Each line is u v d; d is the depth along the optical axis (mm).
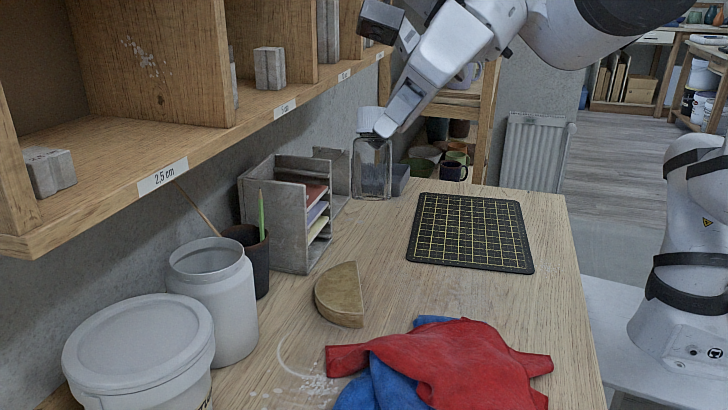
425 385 530
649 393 809
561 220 1000
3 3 403
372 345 554
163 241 654
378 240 911
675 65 4998
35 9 431
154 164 377
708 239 806
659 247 2627
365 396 549
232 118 470
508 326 693
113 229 563
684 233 825
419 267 829
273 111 544
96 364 440
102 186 337
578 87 2542
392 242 905
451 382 522
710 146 790
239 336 606
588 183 3434
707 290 819
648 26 411
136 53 459
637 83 5067
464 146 2036
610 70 5252
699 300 824
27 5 423
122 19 448
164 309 513
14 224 268
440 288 775
